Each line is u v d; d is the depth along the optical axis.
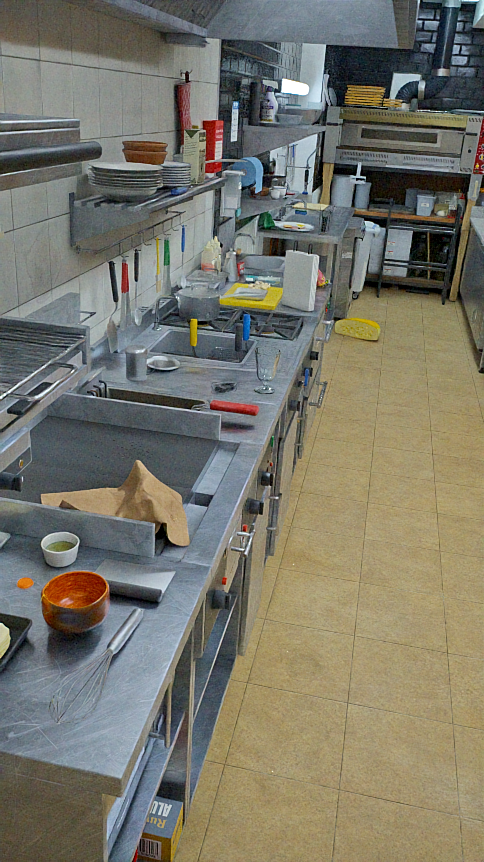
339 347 5.794
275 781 2.067
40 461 1.837
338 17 2.778
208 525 1.611
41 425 2.031
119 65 2.413
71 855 1.098
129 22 2.445
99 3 1.966
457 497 3.656
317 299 3.522
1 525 1.539
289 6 2.796
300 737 2.216
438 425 4.479
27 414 1.096
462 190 7.826
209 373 2.493
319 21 2.796
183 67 3.089
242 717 2.274
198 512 1.708
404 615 2.780
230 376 2.479
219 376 2.472
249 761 2.124
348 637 2.645
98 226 2.204
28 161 0.877
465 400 4.896
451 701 2.389
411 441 4.239
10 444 1.037
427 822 1.978
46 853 1.108
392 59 7.513
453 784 2.095
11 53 1.756
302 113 4.605
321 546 3.177
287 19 2.816
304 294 3.283
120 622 1.300
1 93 1.738
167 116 2.973
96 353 2.511
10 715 1.094
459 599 2.892
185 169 2.540
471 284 6.324
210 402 2.259
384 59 7.528
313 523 3.347
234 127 4.159
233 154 4.249
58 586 1.301
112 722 1.094
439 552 3.191
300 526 3.317
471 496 3.675
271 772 2.094
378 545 3.212
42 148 0.922
